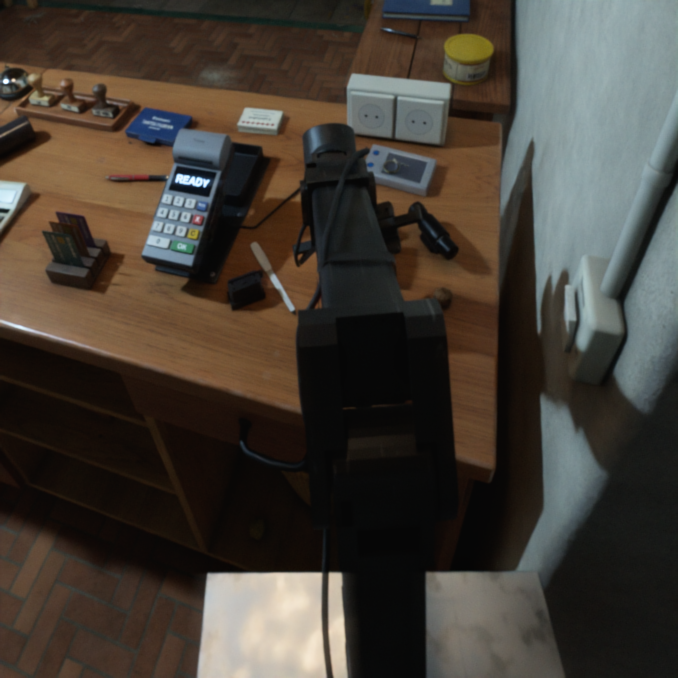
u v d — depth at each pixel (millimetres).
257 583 605
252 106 1195
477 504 1249
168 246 818
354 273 369
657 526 511
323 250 386
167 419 913
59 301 866
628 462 470
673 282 376
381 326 322
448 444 309
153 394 875
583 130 681
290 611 584
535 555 663
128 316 834
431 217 856
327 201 475
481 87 1452
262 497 1421
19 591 1411
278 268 874
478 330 766
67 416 1319
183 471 1140
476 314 784
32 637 1340
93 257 887
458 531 858
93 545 1470
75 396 1062
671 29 435
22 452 1452
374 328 322
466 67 1435
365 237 412
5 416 1333
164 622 1338
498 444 1048
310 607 585
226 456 1396
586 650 724
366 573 331
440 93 994
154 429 1008
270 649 564
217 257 896
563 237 719
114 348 796
